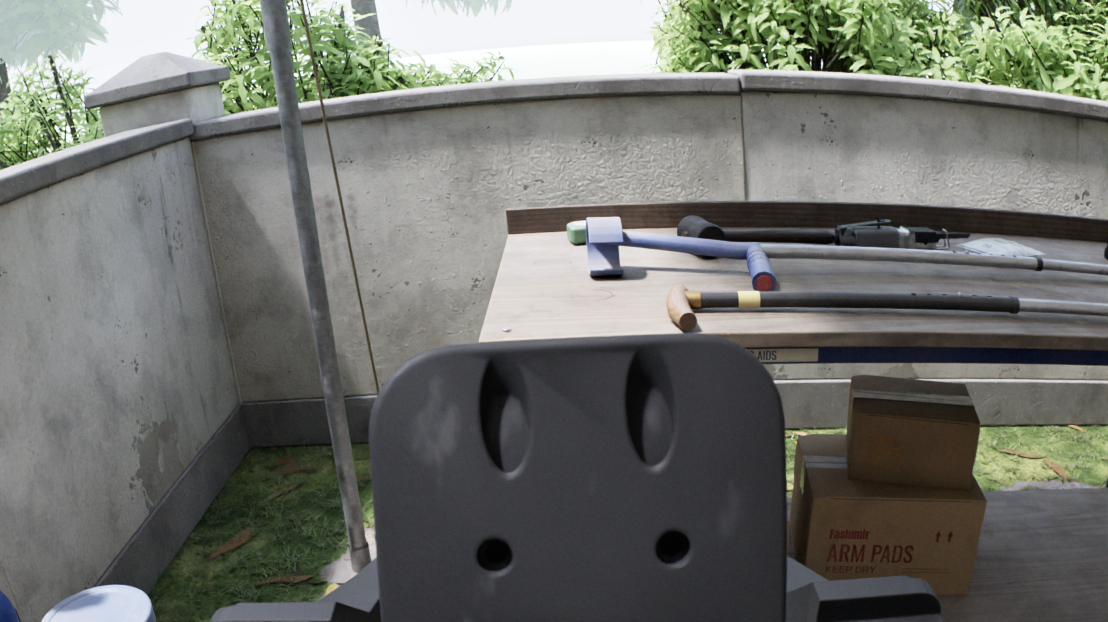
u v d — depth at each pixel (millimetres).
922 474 1401
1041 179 2052
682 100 2214
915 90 2025
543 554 100
